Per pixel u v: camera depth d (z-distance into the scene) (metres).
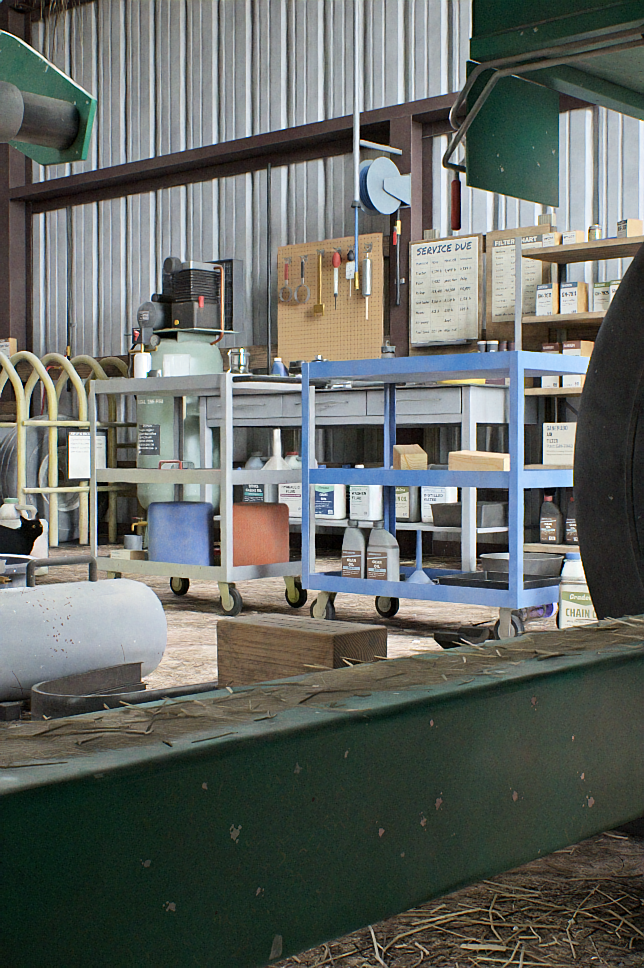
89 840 0.605
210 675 3.605
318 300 7.855
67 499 8.741
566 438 6.464
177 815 0.643
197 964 0.654
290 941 0.702
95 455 5.339
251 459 7.794
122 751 0.650
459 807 0.809
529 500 7.214
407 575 4.860
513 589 4.015
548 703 0.878
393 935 1.673
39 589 3.134
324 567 6.911
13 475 8.352
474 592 4.112
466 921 1.723
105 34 9.476
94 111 2.380
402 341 7.511
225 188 8.713
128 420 9.430
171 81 9.030
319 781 0.717
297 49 8.269
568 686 0.896
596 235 6.543
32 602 3.065
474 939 1.652
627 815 0.955
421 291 7.396
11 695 3.023
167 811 0.639
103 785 0.611
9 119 2.277
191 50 8.900
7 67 2.531
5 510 6.466
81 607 3.141
